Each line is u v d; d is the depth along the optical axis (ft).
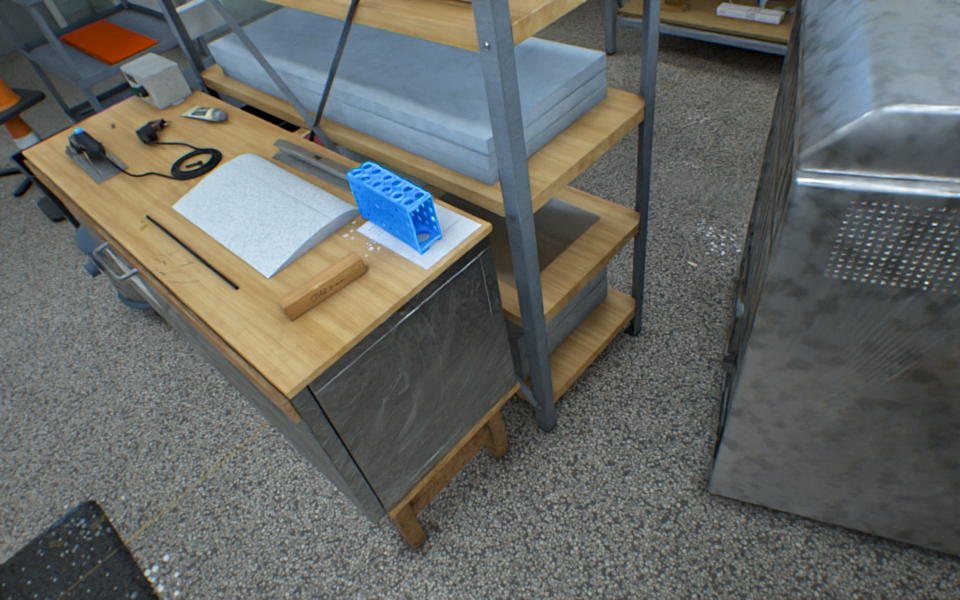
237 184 3.730
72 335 6.861
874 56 2.335
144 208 3.852
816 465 3.619
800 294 2.732
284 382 2.643
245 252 3.322
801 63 2.861
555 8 2.838
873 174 2.255
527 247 3.535
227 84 5.191
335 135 4.303
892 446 3.249
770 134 4.713
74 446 5.720
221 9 4.247
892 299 2.570
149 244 3.558
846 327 2.772
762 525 4.224
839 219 2.390
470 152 3.464
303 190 3.562
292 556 4.621
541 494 4.653
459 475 4.877
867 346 2.808
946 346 2.644
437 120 3.565
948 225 2.244
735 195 6.705
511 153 3.044
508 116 2.904
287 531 4.772
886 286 2.534
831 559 3.999
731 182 6.872
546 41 4.081
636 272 5.130
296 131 6.472
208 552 4.752
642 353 5.421
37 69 9.267
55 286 7.579
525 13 2.733
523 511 4.582
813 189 2.338
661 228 6.523
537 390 4.620
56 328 6.995
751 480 3.997
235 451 5.386
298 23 5.108
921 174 2.189
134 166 4.275
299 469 5.153
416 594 4.280
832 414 3.238
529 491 4.686
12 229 8.738
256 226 3.423
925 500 3.484
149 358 6.395
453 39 2.819
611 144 3.771
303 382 2.646
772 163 4.041
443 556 4.439
